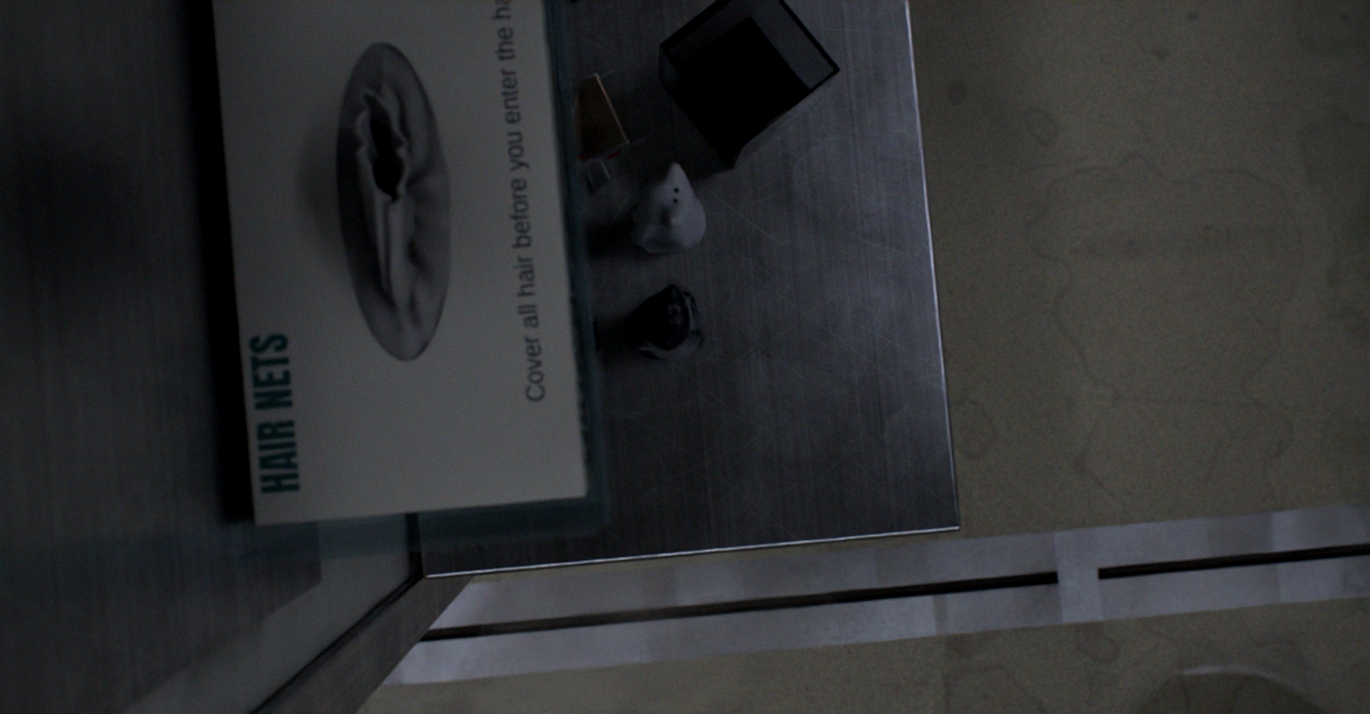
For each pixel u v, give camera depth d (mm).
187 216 398
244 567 421
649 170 732
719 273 731
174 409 372
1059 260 1659
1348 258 1664
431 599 769
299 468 416
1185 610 1647
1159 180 1664
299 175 419
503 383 417
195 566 378
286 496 415
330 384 417
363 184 382
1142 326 1658
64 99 318
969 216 1660
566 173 484
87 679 302
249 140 419
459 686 1633
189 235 398
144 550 342
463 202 419
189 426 383
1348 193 1667
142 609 337
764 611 1641
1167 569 1676
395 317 417
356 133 376
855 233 733
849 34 736
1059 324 1657
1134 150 1665
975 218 1660
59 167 312
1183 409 1655
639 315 634
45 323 297
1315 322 1661
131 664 327
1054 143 1664
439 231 419
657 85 734
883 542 1645
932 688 1640
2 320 278
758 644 1639
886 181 734
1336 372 1659
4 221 282
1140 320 1658
